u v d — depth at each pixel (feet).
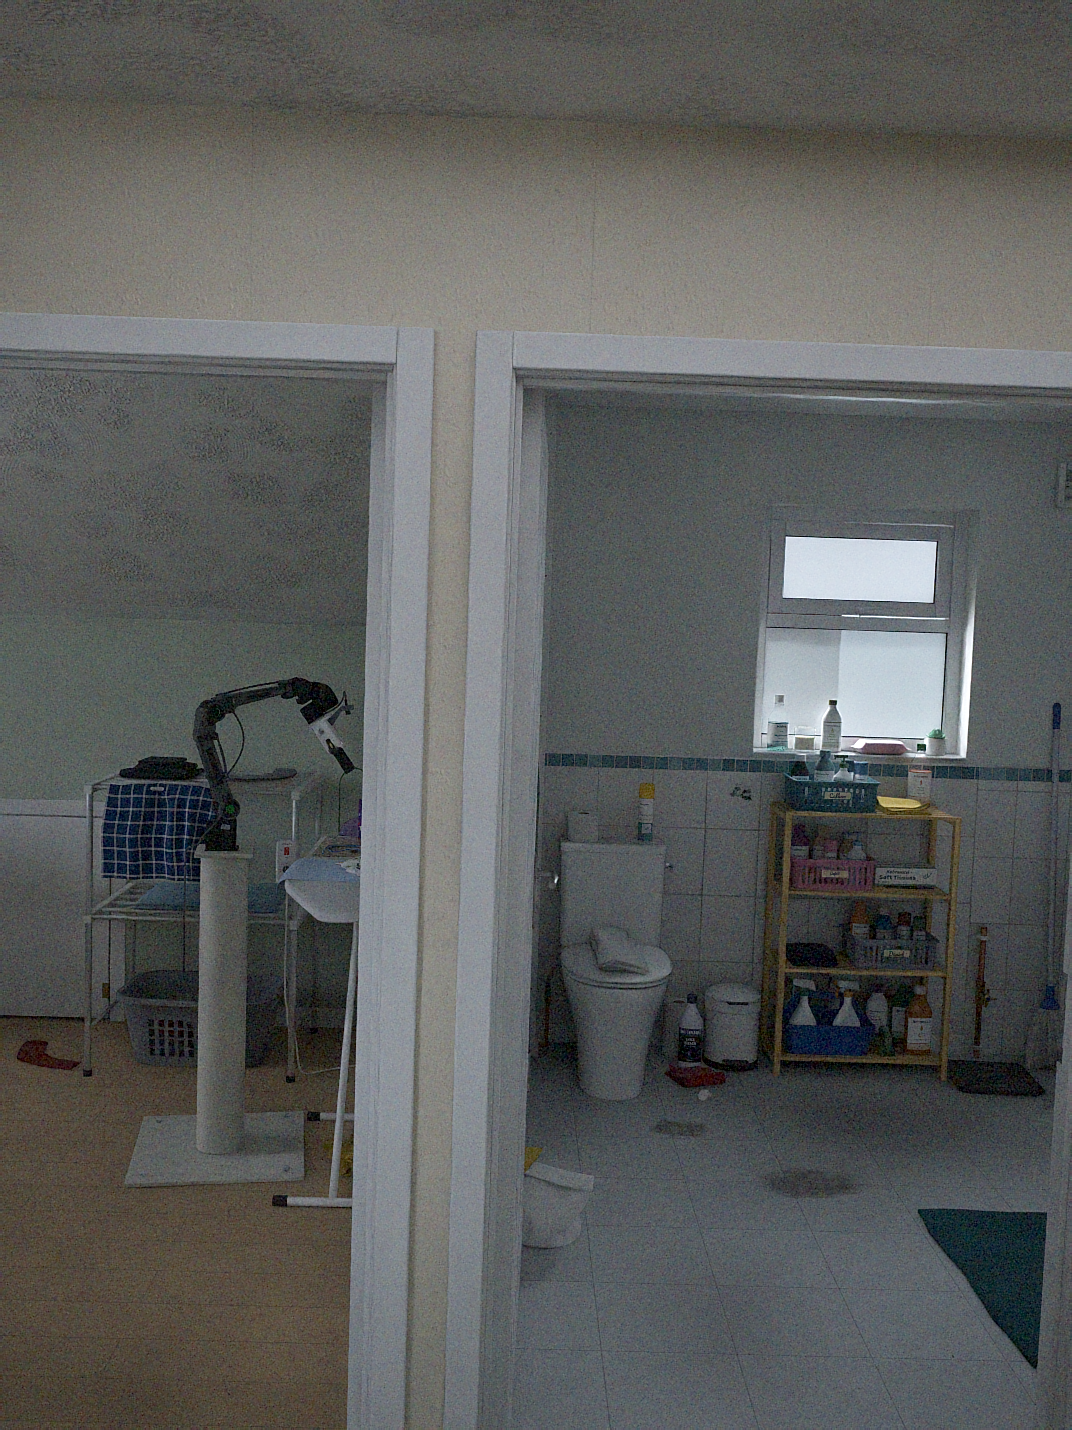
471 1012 6.983
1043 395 6.887
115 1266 10.546
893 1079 15.489
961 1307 10.356
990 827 16.285
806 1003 15.643
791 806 15.616
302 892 11.183
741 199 6.734
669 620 16.068
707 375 6.760
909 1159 13.188
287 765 16.471
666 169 6.718
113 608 16.355
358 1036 7.395
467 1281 7.093
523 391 7.143
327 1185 12.148
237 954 12.581
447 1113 7.073
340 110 6.664
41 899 16.516
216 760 12.457
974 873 16.326
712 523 15.986
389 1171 7.042
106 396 13.708
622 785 16.189
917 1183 12.627
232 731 16.431
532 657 7.248
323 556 15.547
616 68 6.041
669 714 16.154
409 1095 7.012
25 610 16.412
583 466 15.916
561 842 15.696
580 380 6.873
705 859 16.270
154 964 16.639
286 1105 14.051
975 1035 16.341
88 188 6.689
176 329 6.699
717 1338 9.791
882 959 15.900
